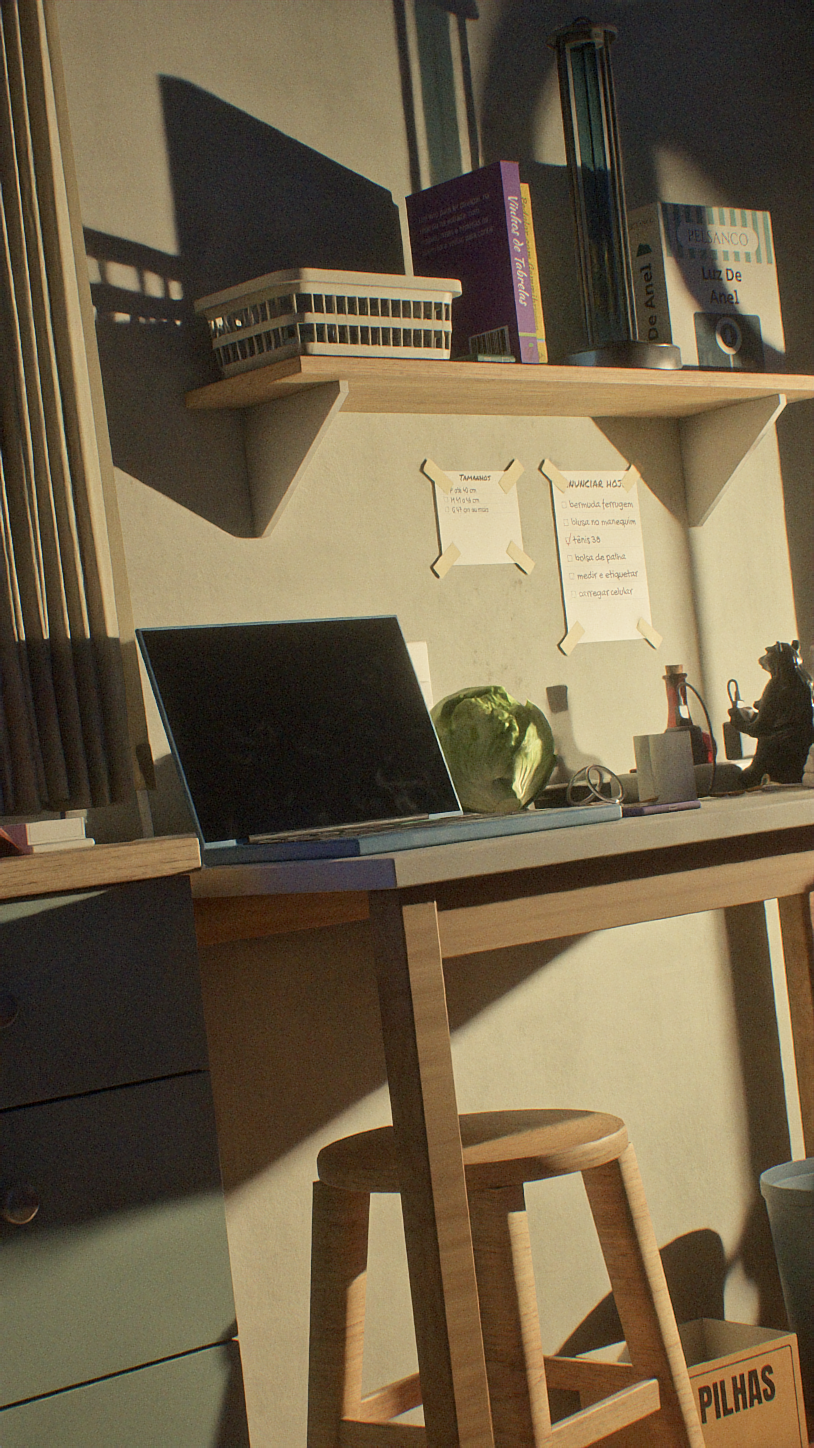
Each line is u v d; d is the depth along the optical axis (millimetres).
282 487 2519
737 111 3144
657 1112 2898
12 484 2168
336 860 1933
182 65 2551
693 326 2860
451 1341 1894
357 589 2653
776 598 3118
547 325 2881
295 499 2605
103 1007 1946
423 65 2781
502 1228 2113
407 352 2491
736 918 3019
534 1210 2753
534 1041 2774
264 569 2570
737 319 2910
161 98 2529
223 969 2493
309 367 2373
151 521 2478
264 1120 2512
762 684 3087
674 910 2118
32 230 2198
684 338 2849
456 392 2601
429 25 2793
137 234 2495
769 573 3113
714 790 2705
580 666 2872
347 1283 2238
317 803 2225
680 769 2488
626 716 2917
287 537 2594
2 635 2146
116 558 2286
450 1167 1908
